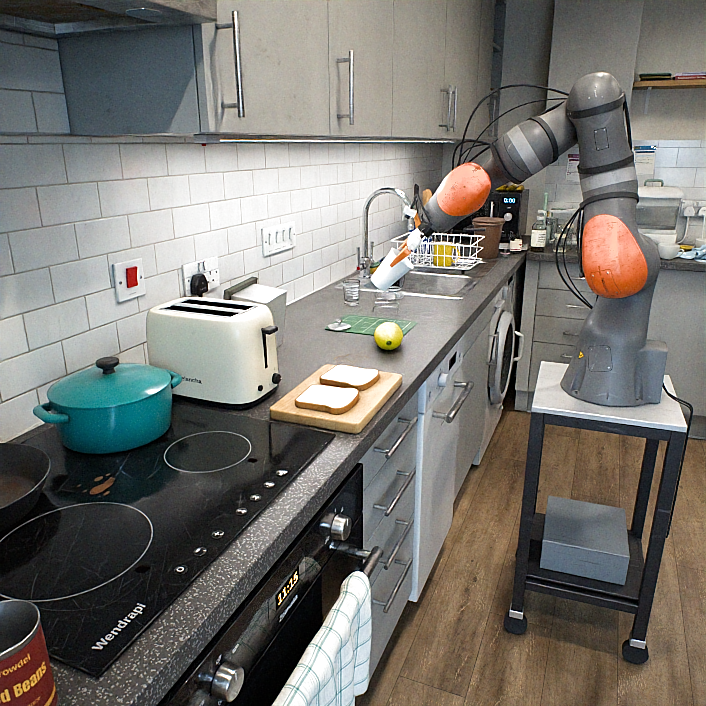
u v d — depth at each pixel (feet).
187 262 5.045
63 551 2.624
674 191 9.727
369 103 5.518
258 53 3.783
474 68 9.061
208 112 3.401
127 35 3.443
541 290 10.102
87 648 2.115
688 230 10.628
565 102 5.181
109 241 4.224
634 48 9.246
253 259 5.985
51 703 1.859
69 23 3.426
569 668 5.642
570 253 9.808
